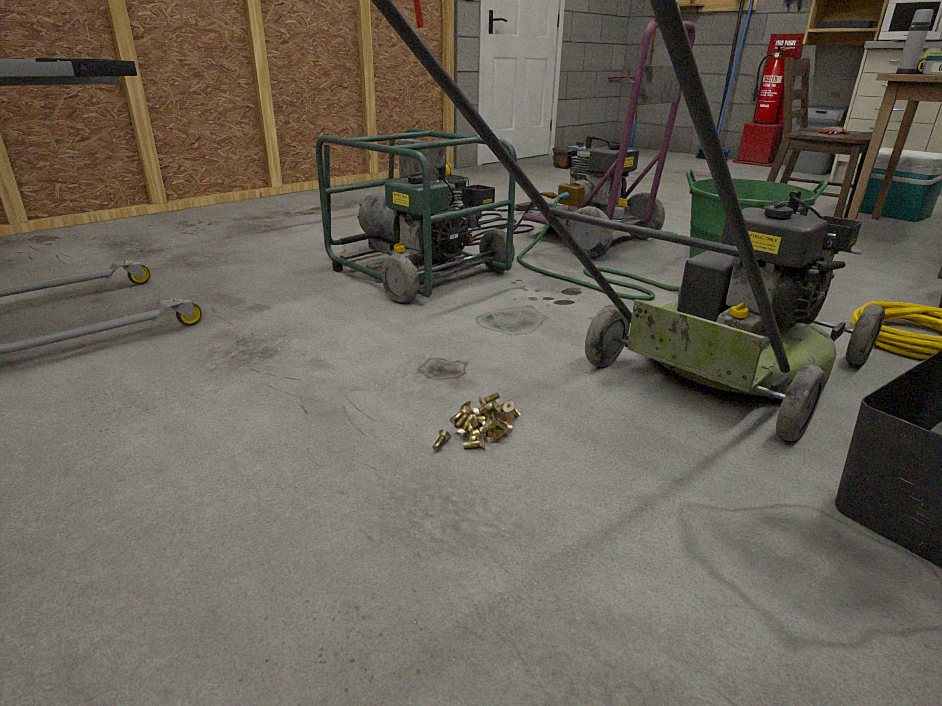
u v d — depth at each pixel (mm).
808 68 3273
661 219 2806
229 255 2579
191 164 3314
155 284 2245
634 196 2856
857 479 1117
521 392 1568
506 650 886
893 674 862
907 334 1770
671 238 1025
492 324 1963
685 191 4003
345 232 2942
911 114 3112
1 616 924
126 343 1790
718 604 968
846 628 931
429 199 1922
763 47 4923
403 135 2310
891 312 1981
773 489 1230
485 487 1220
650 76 2332
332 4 3596
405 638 902
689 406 1519
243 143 3482
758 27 4903
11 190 2747
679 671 861
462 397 1540
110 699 809
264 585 987
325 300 2129
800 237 1367
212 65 3229
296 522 1120
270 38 3401
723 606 964
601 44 5435
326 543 1074
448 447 1343
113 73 1595
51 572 1004
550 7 4820
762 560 1055
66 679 834
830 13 4533
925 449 1006
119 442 1339
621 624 930
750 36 4963
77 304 2057
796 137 3108
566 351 1792
